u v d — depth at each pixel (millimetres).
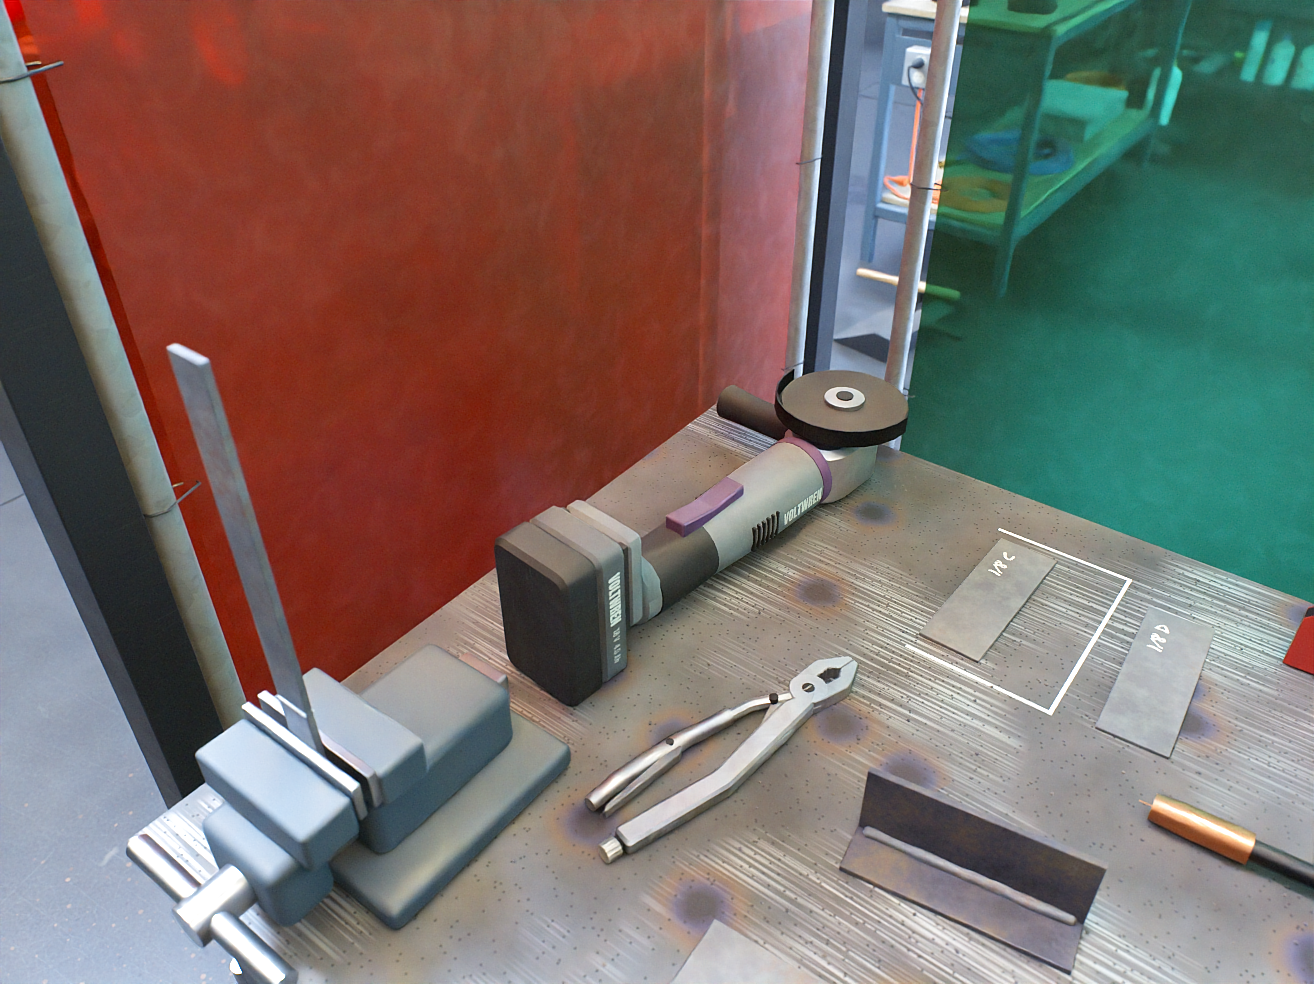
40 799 1790
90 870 1678
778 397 941
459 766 662
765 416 997
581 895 640
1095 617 834
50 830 1740
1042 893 620
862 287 3369
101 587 725
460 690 675
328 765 581
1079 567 883
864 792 652
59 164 624
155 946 1574
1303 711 754
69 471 676
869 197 3400
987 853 626
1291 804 690
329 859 622
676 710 759
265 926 625
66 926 1601
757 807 690
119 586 736
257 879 573
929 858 648
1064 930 614
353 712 622
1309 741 732
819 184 1392
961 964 603
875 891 641
